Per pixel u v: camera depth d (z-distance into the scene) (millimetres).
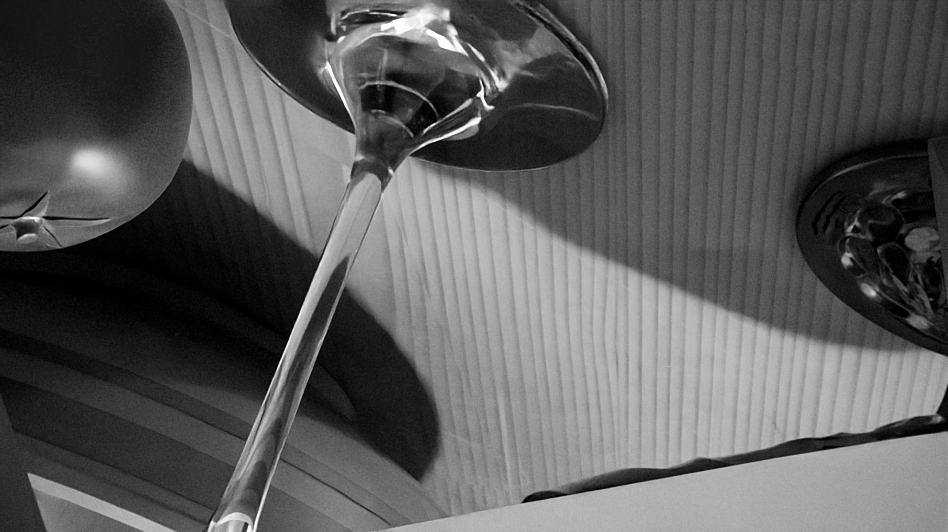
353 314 621
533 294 582
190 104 505
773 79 478
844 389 575
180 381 569
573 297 578
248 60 532
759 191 514
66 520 599
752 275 544
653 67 487
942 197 228
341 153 554
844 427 591
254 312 638
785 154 499
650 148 512
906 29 452
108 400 556
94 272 632
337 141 550
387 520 581
